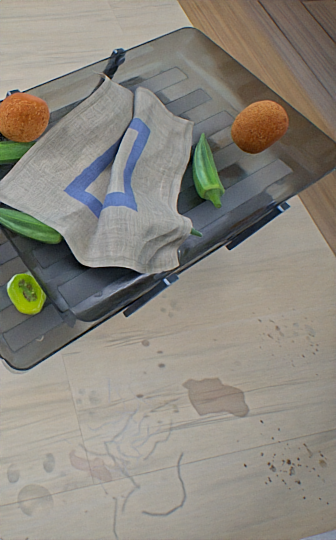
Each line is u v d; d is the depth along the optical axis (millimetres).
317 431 406
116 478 377
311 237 514
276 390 423
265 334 450
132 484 375
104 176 456
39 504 364
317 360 440
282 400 418
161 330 445
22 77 617
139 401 410
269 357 439
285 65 665
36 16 688
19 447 384
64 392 409
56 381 414
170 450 390
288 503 376
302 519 370
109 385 415
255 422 407
